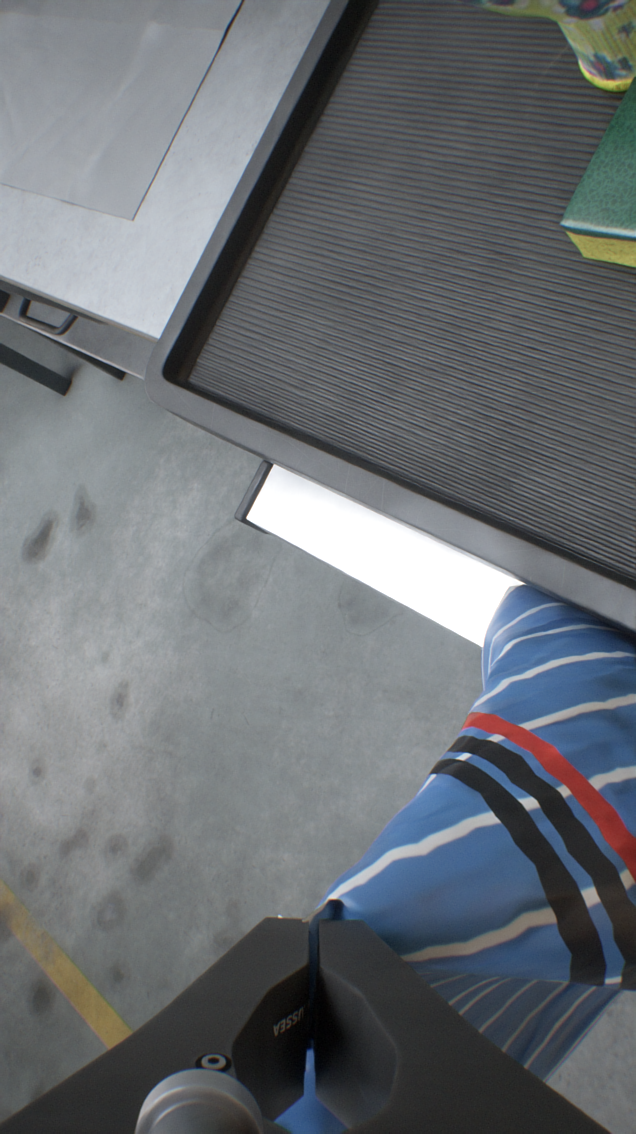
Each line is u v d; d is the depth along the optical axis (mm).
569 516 364
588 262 388
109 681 1927
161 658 1865
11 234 809
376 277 448
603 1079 1246
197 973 1633
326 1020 193
